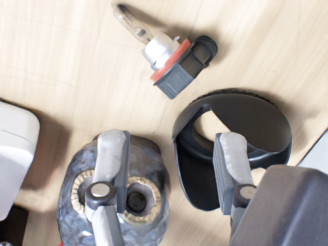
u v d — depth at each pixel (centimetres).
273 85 38.3
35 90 40.6
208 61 35.3
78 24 35.6
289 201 11.5
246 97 37.8
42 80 39.8
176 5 33.8
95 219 23.5
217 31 35.1
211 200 42.1
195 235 54.8
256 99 37.9
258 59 36.6
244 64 37.0
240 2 33.2
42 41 36.9
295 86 38.2
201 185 42.4
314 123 40.9
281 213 11.6
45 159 47.1
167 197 41.3
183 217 52.4
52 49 37.4
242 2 33.2
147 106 41.0
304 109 39.8
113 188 24.2
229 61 36.9
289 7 33.2
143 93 39.9
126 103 40.9
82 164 41.1
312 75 37.3
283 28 34.5
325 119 40.5
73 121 43.0
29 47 37.4
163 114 41.5
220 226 53.1
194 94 39.6
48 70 38.9
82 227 39.2
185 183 41.6
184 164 42.1
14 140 40.2
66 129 43.8
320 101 39.1
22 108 42.3
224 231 53.8
